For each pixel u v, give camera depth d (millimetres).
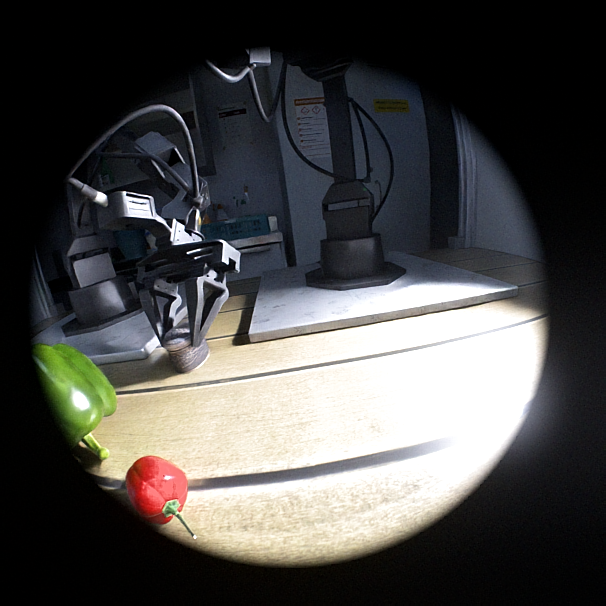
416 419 157
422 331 269
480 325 257
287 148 1055
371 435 153
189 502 123
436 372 199
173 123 1231
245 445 160
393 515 102
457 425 144
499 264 474
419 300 317
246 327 358
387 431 153
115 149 1335
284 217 1640
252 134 1434
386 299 339
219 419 188
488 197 582
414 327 281
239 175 1520
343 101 369
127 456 157
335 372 224
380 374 211
